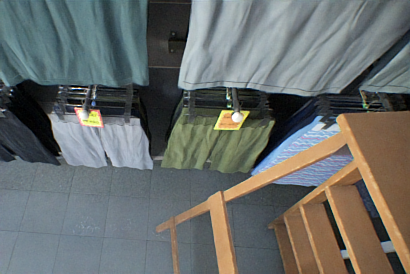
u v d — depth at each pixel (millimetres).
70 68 759
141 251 1729
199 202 1881
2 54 728
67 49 699
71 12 604
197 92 1003
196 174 1983
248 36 613
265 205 1865
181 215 1441
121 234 1782
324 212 1077
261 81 733
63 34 657
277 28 584
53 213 1855
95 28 625
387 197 499
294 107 1321
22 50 701
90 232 1790
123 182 1960
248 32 603
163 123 1528
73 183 1961
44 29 645
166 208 1863
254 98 1006
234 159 1234
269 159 1297
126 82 798
